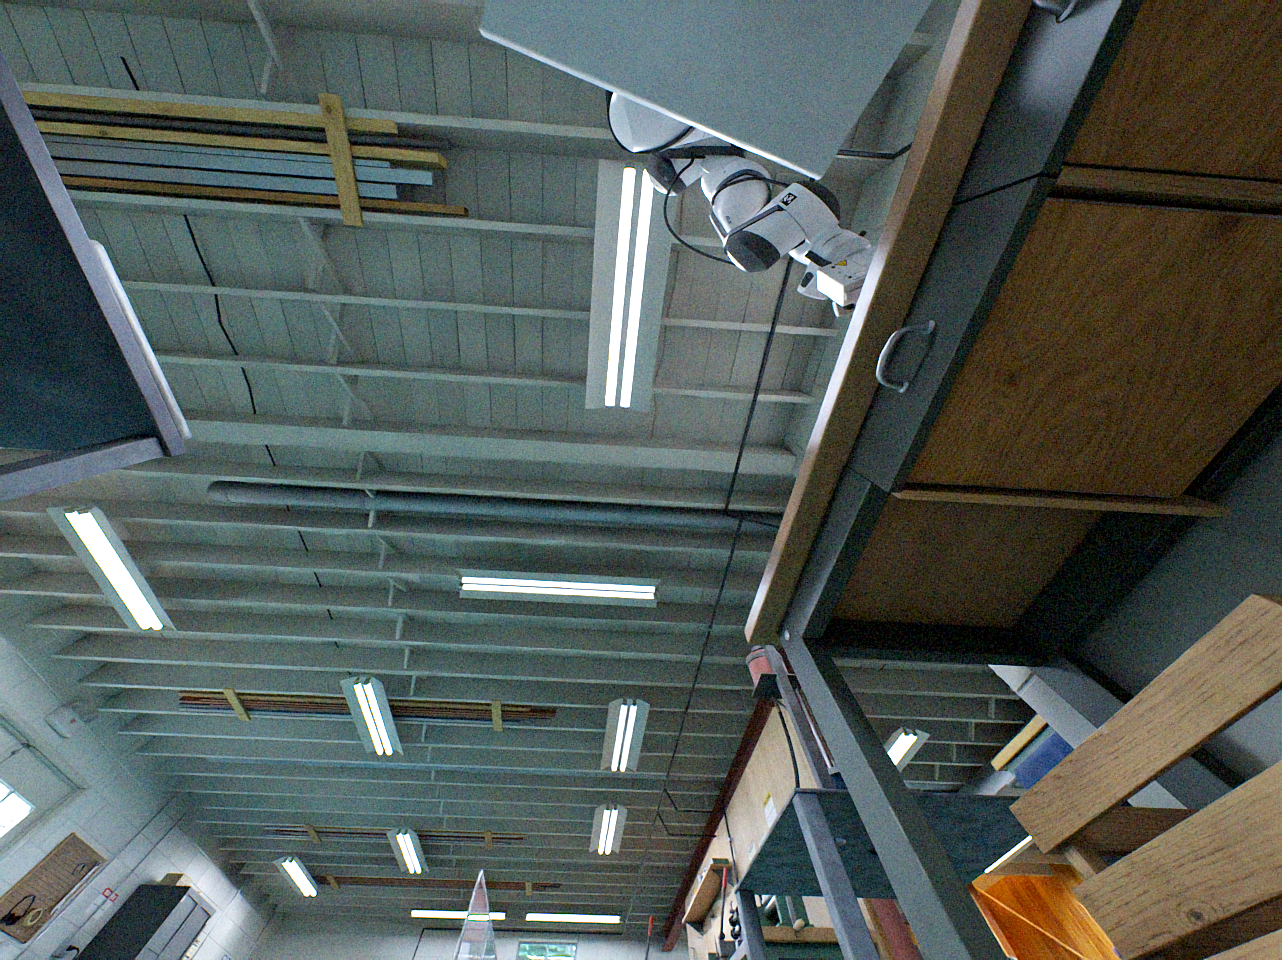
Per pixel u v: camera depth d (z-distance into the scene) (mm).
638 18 372
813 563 796
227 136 1645
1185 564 710
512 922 6133
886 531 795
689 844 4870
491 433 2367
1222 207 453
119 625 3060
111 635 3395
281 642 3430
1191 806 622
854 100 399
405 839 4517
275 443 2300
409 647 3221
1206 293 484
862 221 1876
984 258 473
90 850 3544
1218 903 329
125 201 1753
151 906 3866
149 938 3676
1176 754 361
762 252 749
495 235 1929
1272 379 533
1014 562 831
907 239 558
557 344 2251
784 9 369
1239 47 383
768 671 1104
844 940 596
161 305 2164
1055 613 837
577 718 3711
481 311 1961
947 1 1460
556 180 1896
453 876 5265
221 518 2611
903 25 374
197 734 3698
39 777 3260
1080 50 389
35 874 3200
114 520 2559
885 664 3474
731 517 2459
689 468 2364
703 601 3181
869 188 1846
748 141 414
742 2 367
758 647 1209
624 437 2470
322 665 3252
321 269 1960
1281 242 459
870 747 608
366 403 2419
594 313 1903
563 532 2725
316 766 4151
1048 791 458
